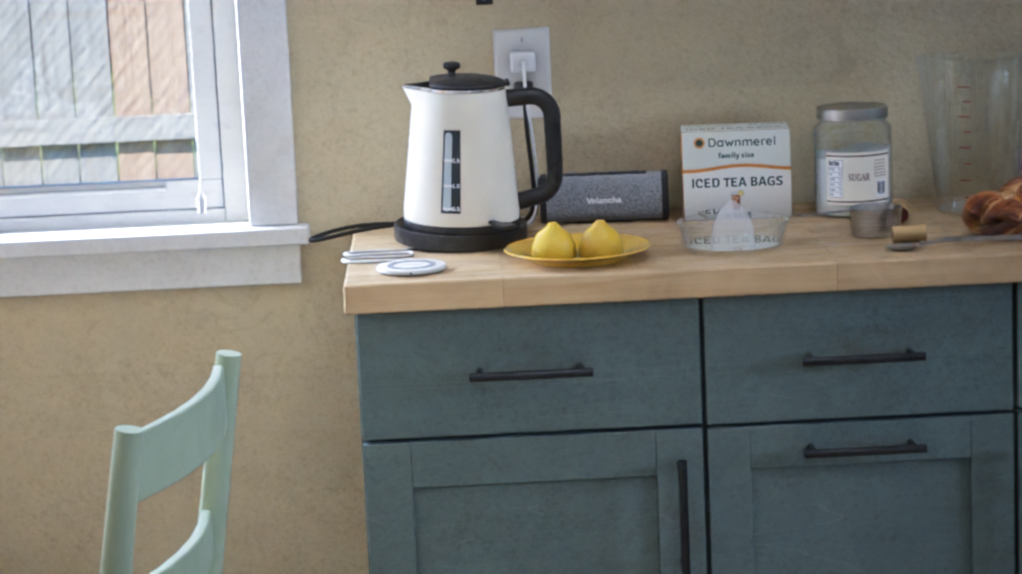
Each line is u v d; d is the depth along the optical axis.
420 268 3.212
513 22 3.587
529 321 3.205
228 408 2.627
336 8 3.576
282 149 3.596
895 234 3.263
